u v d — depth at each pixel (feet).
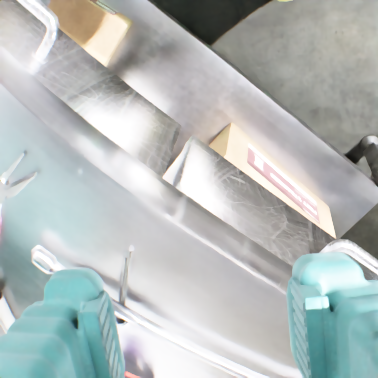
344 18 3.598
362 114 4.041
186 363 1.134
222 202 1.287
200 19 3.405
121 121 1.151
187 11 3.350
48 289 0.449
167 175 1.460
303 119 3.980
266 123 3.188
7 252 0.881
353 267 0.572
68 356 0.347
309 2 3.489
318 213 3.299
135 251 0.939
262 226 1.368
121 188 0.863
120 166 0.894
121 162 0.906
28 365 0.261
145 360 1.112
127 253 0.929
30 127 0.755
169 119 1.385
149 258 0.953
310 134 3.281
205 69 2.926
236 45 3.567
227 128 3.078
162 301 1.017
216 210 1.231
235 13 3.434
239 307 1.057
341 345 0.477
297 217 1.607
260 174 2.916
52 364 0.297
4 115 0.725
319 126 4.035
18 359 0.267
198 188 1.238
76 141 0.819
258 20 3.496
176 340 1.015
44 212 0.853
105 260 0.938
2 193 0.777
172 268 0.975
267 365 1.174
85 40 2.497
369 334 0.404
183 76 2.920
